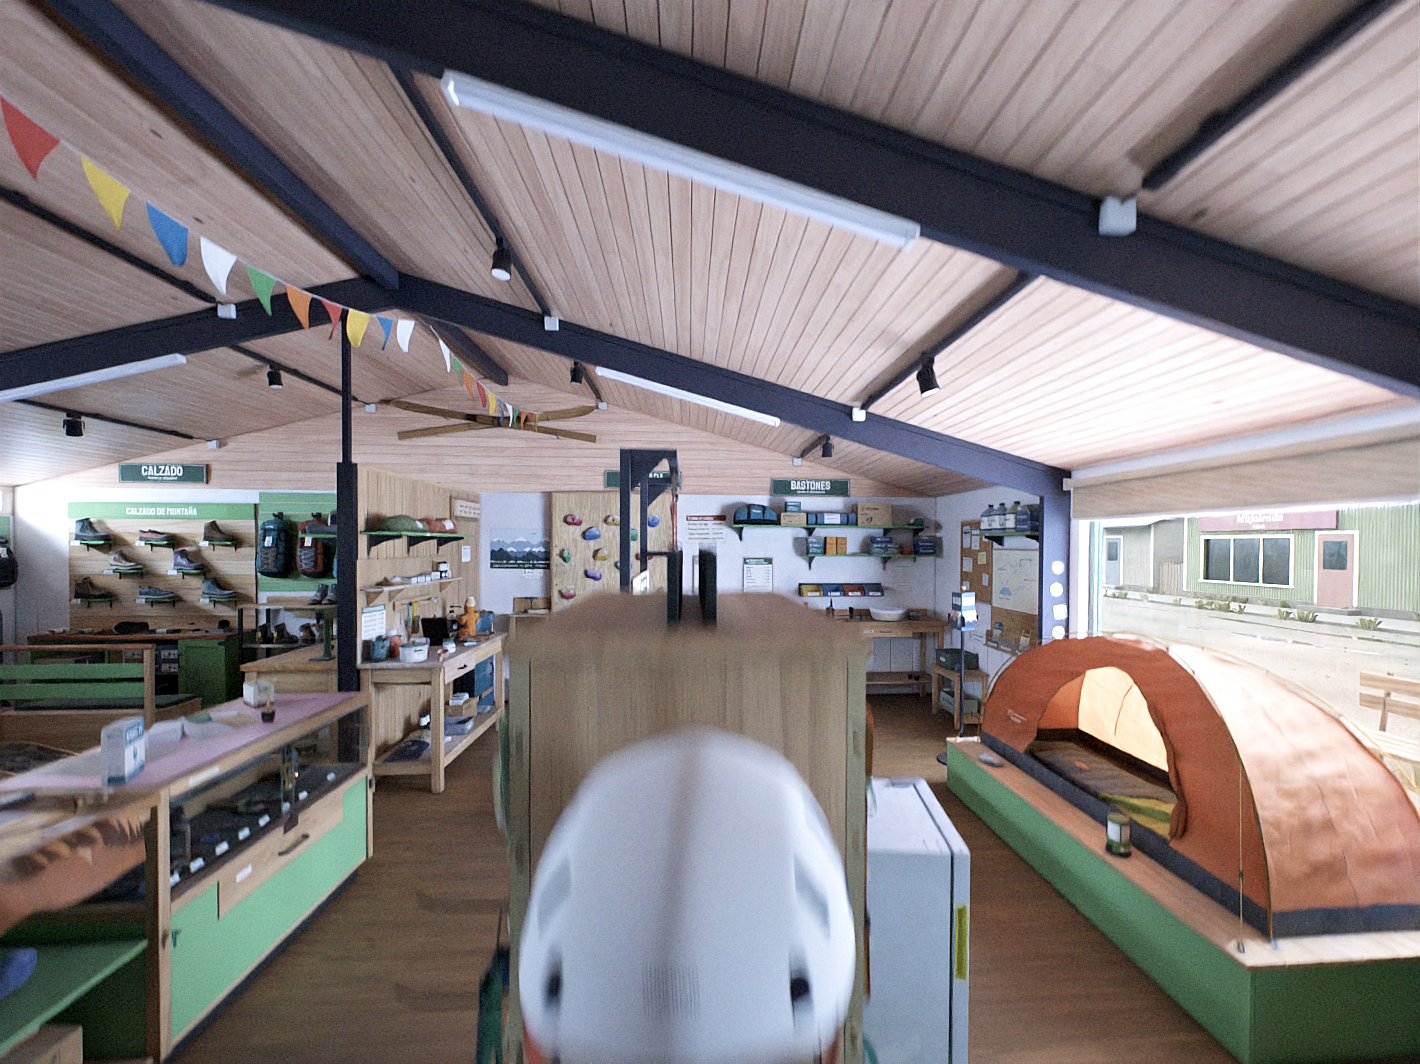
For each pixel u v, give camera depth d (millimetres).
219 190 2805
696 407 5314
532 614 5983
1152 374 2506
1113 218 1582
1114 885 2458
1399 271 1592
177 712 4406
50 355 3632
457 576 5518
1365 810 2134
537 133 1999
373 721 3906
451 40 1471
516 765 554
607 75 1504
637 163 2015
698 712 567
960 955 1569
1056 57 1262
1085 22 1176
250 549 5884
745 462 6310
